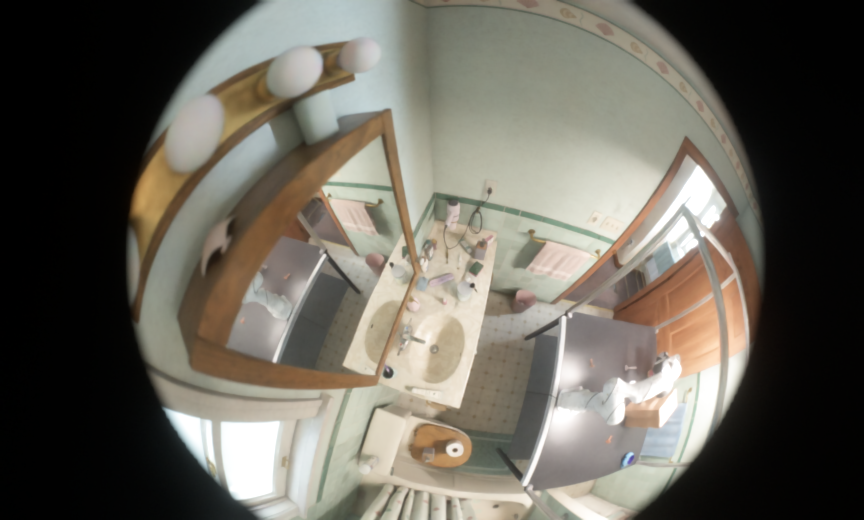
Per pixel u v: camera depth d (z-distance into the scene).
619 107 0.440
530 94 0.592
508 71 0.533
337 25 0.148
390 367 0.945
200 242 0.121
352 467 0.638
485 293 1.233
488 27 0.371
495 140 0.843
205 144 0.051
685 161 0.777
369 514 0.327
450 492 0.752
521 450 1.046
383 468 0.670
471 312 1.166
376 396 0.960
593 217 0.987
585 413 0.746
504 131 0.788
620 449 0.493
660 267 1.425
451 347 1.161
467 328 1.112
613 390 0.532
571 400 0.758
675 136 0.332
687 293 0.744
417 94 0.617
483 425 1.376
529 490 0.473
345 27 0.169
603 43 0.226
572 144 0.709
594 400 0.628
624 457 0.420
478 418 1.419
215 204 0.137
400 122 0.592
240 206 0.168
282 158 0.232
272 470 0.173
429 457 0.831
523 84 0.563
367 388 0.818
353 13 0.147
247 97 0.100
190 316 0.076
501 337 1.859
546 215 1.125
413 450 0.950
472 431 1.338
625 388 0.499
